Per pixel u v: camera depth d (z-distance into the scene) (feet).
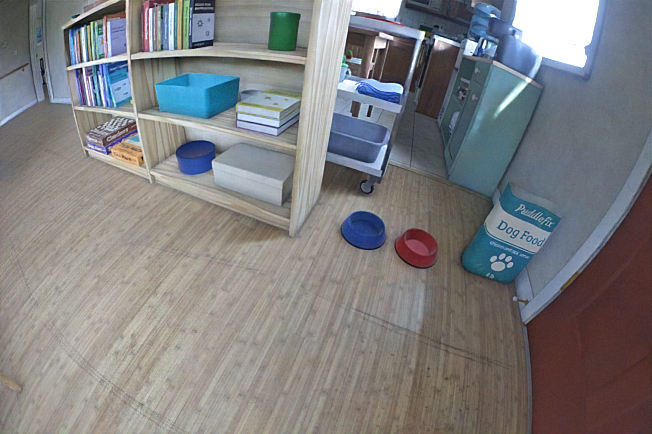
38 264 2.079
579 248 1.977
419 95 8.684
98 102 3.072
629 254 1.188
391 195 4.258
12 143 4.368
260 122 2.518
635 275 1.058
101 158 3.929
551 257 2.483
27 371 1.148
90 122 3.783
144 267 2.530
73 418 1.117
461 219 4.083
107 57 2.425
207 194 3.415
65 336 1.648
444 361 2.238
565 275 2.072
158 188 3.572
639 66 0.835
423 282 2.984
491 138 4.152
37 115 6.275
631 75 1.016
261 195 3.225
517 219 2.480
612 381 0.897
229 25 2.606
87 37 2.247
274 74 2.917
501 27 3.584
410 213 3.969
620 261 1.295
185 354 1.961
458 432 1.673
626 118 1.255
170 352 1.936
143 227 2.954
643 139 1.026
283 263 2.923
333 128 4.577
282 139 2.520
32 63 6.187
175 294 2.384
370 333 2.422
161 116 2.755
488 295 2.930
